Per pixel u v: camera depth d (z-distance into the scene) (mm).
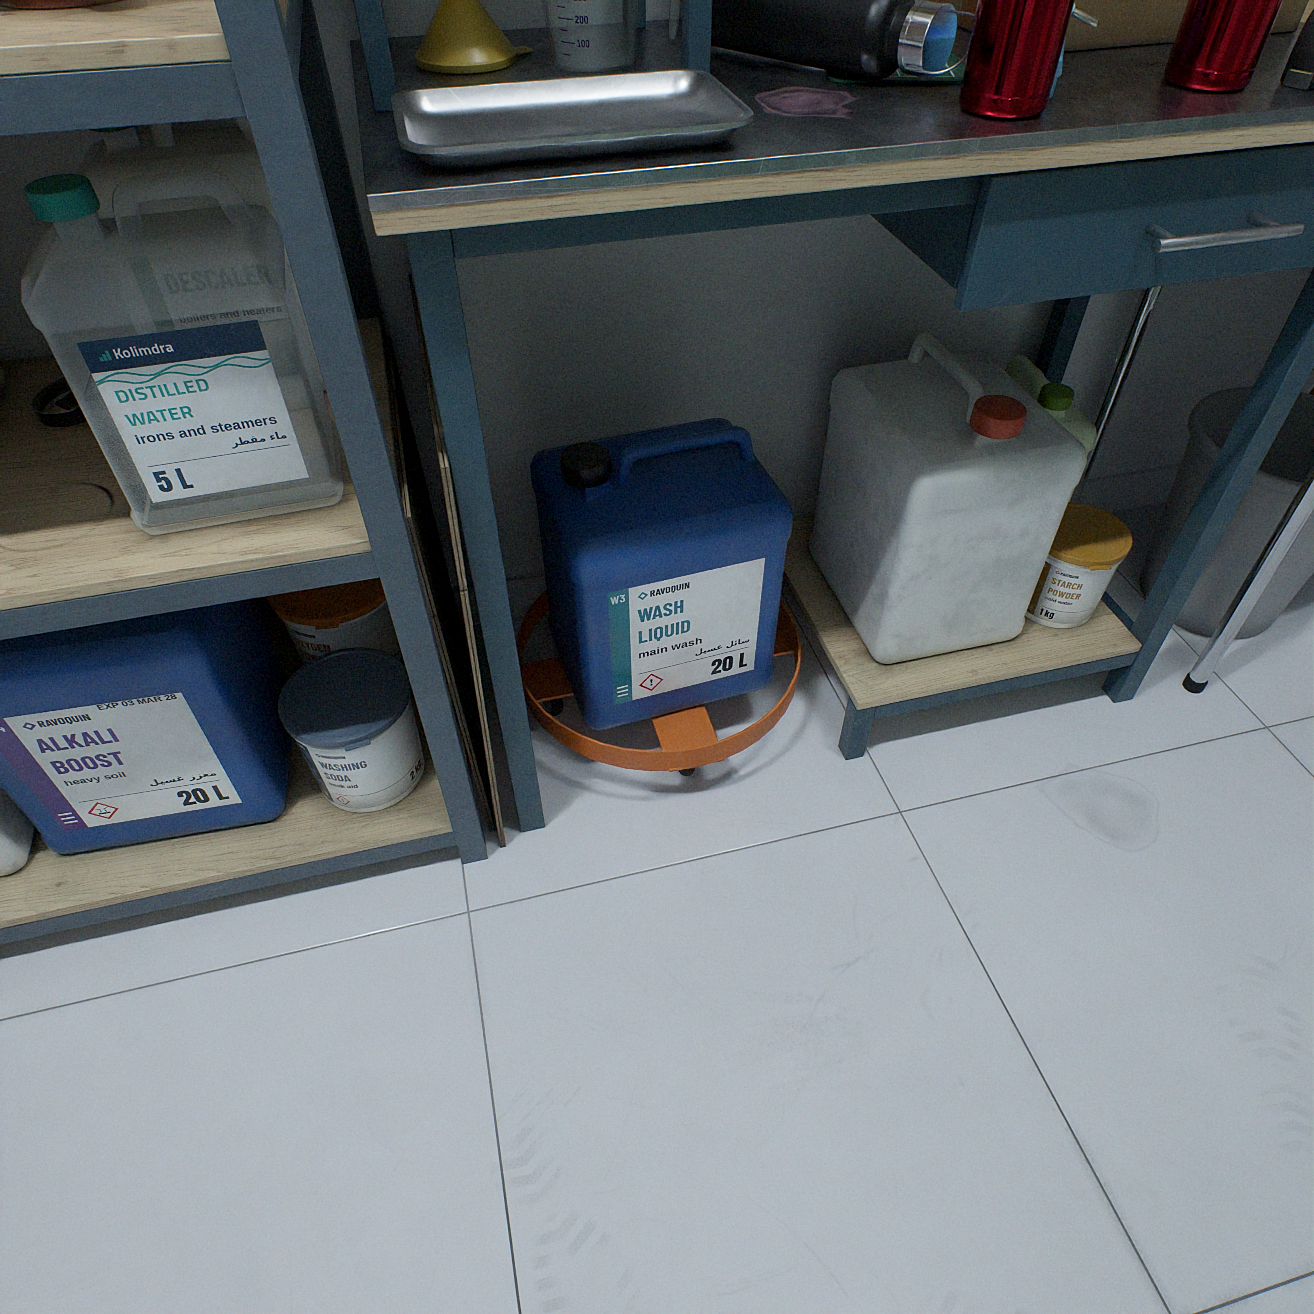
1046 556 1256
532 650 1542
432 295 743
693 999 1119
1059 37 728
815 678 1494
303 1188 976
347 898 1217
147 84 580
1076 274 863
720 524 1105
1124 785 1341
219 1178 983
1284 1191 969
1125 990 1124
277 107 603
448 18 865
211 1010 1112
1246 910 1199
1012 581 1270
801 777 1354
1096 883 1228
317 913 1202
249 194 885
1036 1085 1046
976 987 1127
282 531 866
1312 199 872
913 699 1309
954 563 1214
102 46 562
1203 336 1567
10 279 1056
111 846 1163
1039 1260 927
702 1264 926
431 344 770
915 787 1340
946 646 1330
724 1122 1020
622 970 1145
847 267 1311
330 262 678
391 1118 1025
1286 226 836
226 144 895
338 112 1025
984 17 731
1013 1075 1054
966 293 847
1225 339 1584
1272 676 1492
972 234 818
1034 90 748
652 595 1145
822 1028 1093
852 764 1370
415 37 982
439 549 1330
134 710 1012
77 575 822
